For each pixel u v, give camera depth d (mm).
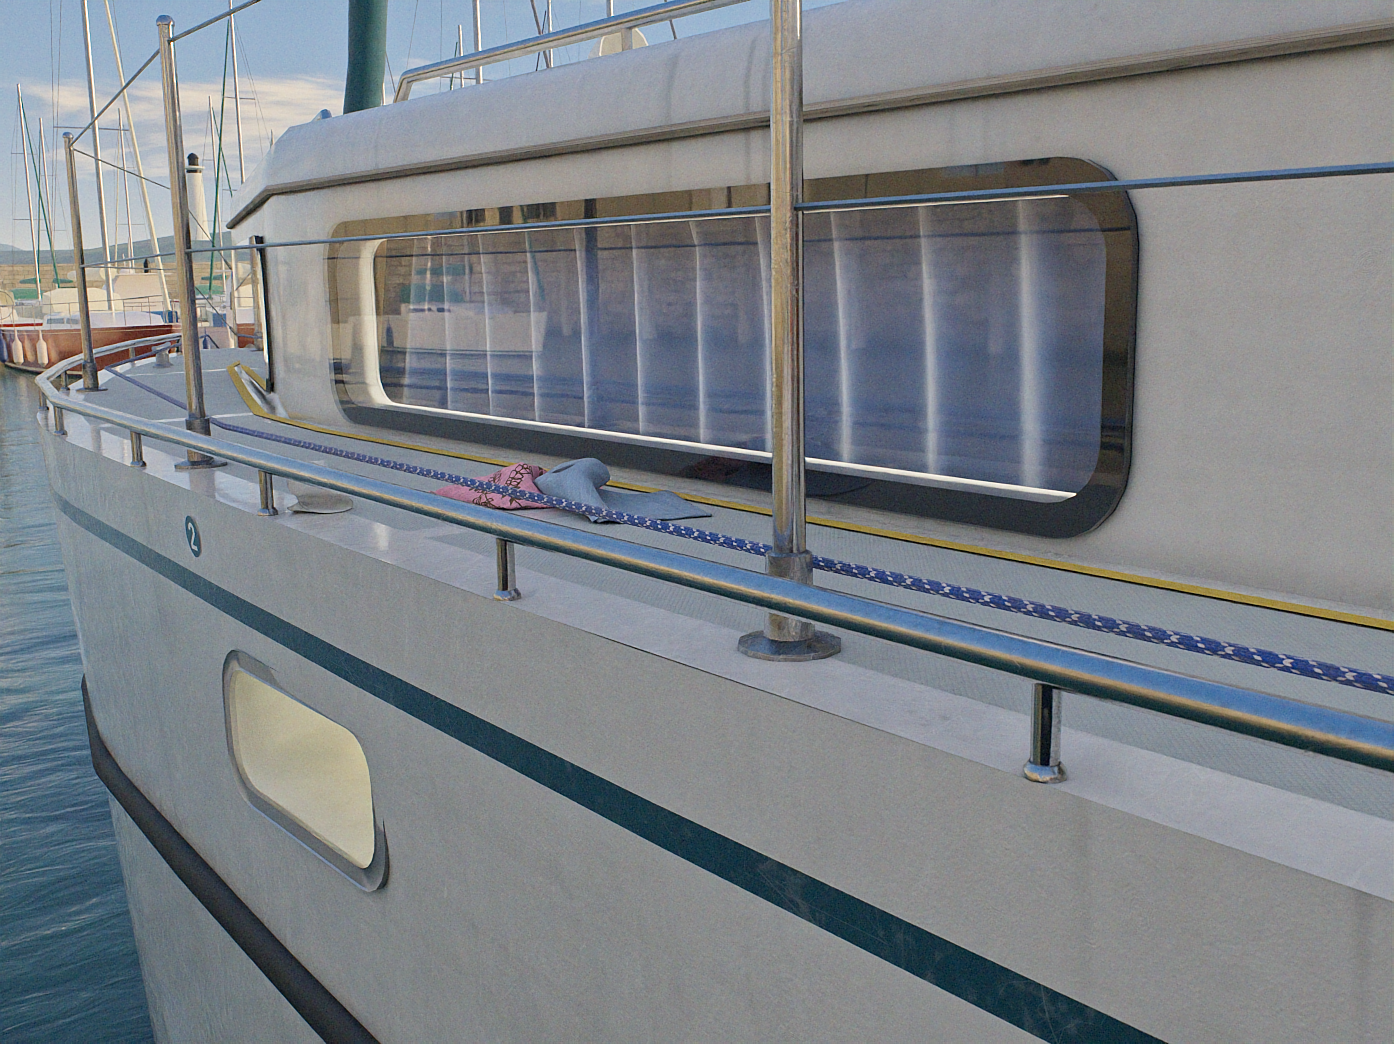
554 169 1876
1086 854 713
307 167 2477
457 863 1342
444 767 1318
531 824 1196
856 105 1413
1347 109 1047
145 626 2174
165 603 2036
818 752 864
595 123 1790
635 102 1720
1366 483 1072
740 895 965
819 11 1504
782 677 924
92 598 2475
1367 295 1053
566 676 1091
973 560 1283
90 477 2286
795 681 915
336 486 1398
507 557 1152
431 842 1383
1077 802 710
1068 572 1225
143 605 2156
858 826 850
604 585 1206
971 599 905
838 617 830
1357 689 876
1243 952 650
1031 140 1273
